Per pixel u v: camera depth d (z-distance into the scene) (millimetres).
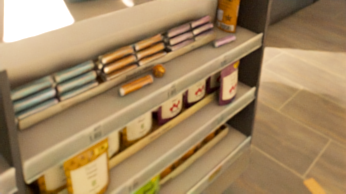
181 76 841
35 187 739
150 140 901
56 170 703
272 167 1445
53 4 581
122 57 818
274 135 1629
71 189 686
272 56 2353
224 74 1039
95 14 559
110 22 579
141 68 829
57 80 689
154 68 825
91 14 558
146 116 885
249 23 1125
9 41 454
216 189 1141
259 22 1098
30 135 613
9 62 461
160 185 1000
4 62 456
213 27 1127
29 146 589
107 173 749
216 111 1048
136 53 841
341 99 1958
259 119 1727
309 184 1376
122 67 821
